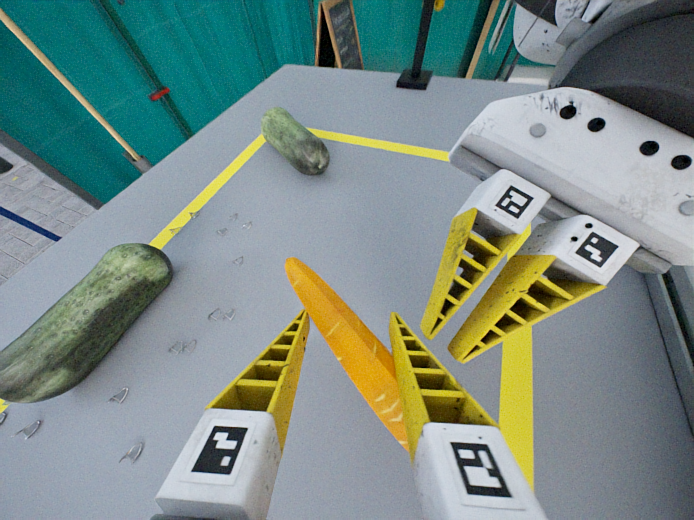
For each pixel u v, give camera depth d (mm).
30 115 842
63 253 272
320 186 302
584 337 181
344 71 504
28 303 237
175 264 250
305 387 176
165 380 187
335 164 325
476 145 109
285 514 140
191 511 60
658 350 172
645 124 88
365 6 1928
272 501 143
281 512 141
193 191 316
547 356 175
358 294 215
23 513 149
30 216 1665
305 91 463
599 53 97
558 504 134
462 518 53
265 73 1794
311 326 202
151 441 165
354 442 156
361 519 136
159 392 182
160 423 171
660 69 81
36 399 163
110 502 149
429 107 392
